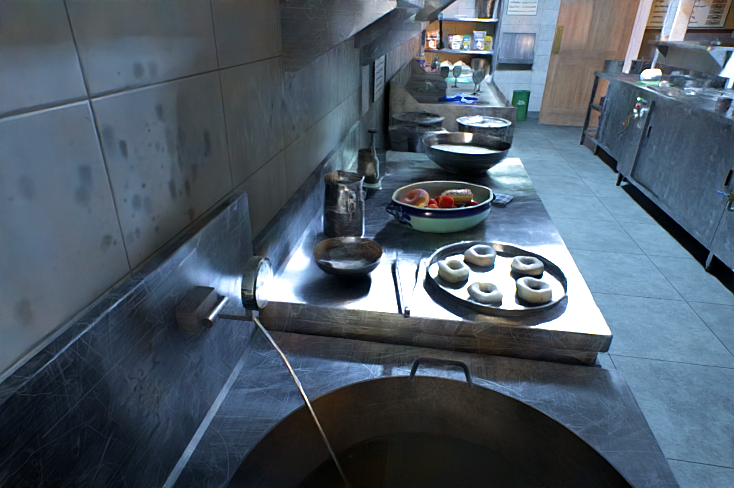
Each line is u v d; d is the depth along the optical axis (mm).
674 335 2301
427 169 1784
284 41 1007
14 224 401
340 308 925
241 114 837
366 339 947
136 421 555
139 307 540
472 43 6983
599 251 3116
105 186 506
